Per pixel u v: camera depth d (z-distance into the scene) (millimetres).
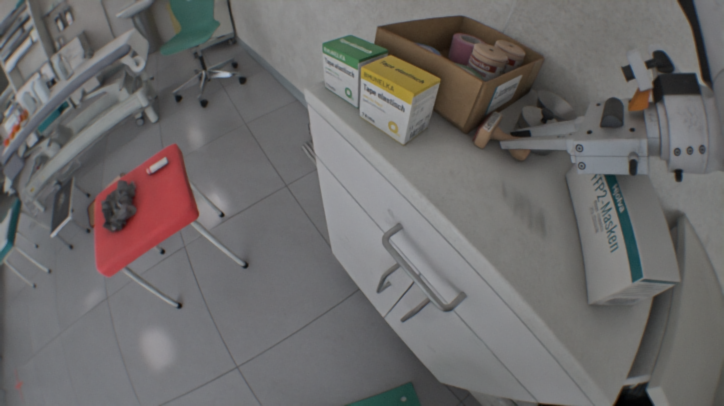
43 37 905
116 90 1276
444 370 563
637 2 160
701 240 182
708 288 125
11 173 565
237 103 1629
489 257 233
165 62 2212
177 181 641
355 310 915
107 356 637
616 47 249
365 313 910
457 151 313
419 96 262
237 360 769
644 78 116
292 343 830
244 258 1011
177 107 1640
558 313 195
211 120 1526
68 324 644
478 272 249
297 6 1041
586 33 287
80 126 1288
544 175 298
